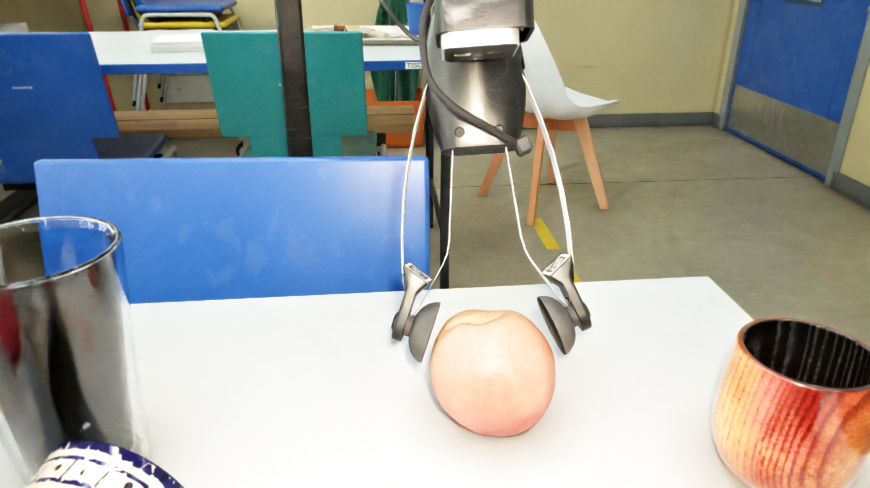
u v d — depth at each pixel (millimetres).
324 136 1726
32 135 1674
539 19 3720
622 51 3838
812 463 334
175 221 643
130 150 1953
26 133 1669
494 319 388
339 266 657
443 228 2009
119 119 2337
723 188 3015
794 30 3269
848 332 1899
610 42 3810
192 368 475
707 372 471
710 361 484
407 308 409
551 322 434
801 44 3220
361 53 1589
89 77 1600
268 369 474
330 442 405
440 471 383
